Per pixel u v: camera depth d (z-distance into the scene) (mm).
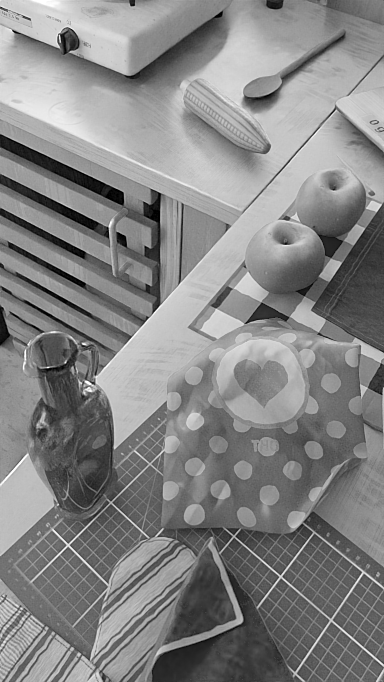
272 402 576
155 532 508
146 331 642
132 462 546
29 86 918
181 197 813
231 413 565
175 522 507
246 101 919
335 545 508
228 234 738
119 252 1026
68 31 906
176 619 448
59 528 507
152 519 515
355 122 866
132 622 460
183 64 976
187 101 867
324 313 663
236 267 705
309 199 700
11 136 968
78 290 1213
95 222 1678
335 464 554
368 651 460
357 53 1023
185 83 882
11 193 1105
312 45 1033
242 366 575
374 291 686
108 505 521
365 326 654
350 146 860
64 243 1592
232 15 1087
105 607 469
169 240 957
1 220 1194
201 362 583
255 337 588
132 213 950
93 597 475
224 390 571
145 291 1102
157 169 809
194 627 449
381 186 808
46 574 484
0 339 1702
